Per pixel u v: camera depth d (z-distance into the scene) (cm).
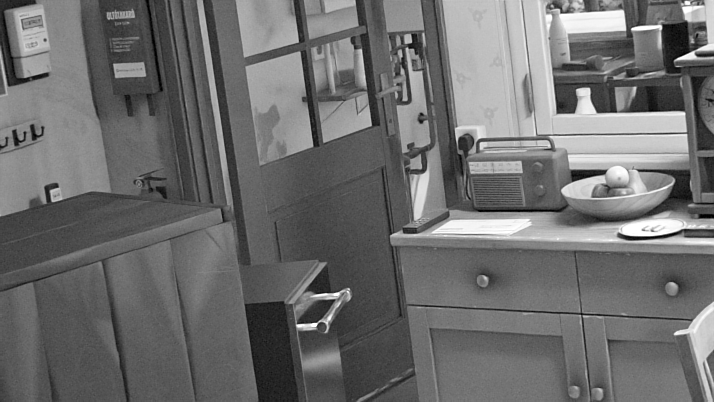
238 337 343.4
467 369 431.7
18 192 510.4
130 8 514.6
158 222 332.8
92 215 348.6
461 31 456.6
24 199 512.5
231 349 342.4
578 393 411.0
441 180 708.3
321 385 420.8
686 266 389.3
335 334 439.7
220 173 531.0
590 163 439.4
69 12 527.4
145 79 518.2
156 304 329.0
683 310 392.5
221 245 339.0
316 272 428.2
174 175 526.9
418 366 439.1
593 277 403.7
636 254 395.7
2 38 502.9
